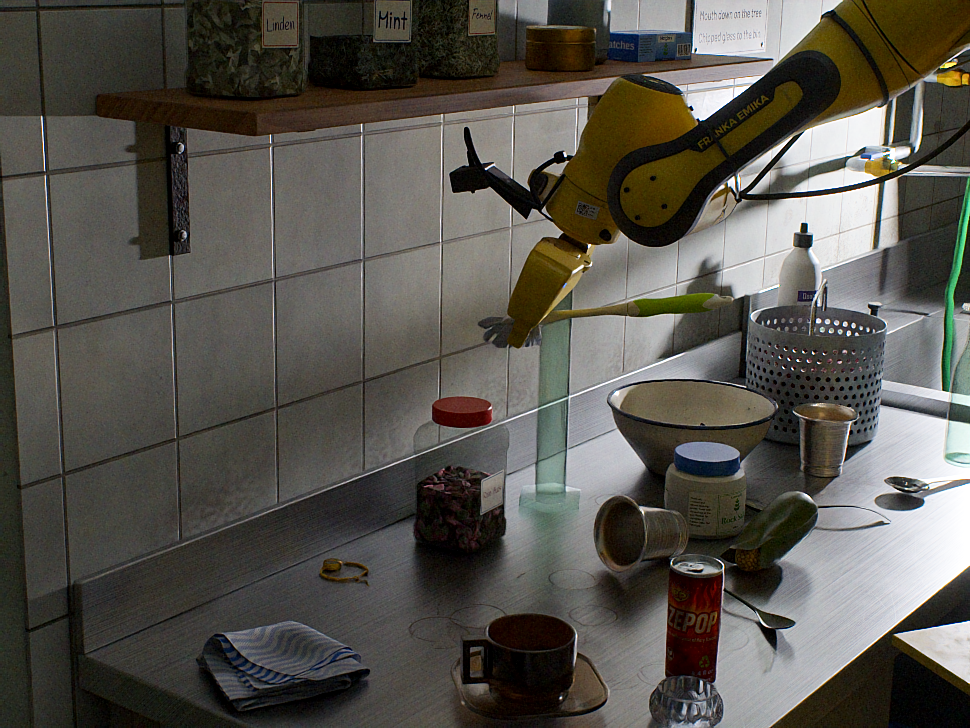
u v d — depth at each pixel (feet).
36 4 4.751
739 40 8.229
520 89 5.596
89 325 5.123
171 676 5.138
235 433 5.752
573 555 6.208
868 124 9.765
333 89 5.288
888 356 9.658
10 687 5.150
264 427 5.870
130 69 5.076
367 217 6.131
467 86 5.492
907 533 6.515
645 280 7.924
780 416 7.595
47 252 4.939
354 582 5.908
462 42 5.690
